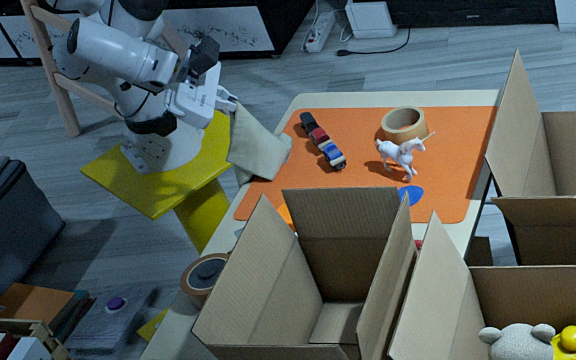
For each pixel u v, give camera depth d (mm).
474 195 1850
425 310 1403
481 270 1580
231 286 1408
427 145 1986
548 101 3278
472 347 1582
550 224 1831
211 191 2359
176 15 3646
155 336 1692
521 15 3603
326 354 1284
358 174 1947
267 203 1524
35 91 3834
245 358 1320
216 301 1372
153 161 2239
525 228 1854
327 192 1513
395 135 1960
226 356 1320
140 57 1775
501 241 2798
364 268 1613
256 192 1952
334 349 1268
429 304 1419
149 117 2169
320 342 1614
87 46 1729
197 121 1807
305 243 1588
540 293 1605
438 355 1417
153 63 1782
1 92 3867
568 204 1693
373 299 1334
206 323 1345
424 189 1882
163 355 1655
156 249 2999
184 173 2237
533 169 2024
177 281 2874
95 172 2292
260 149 1946
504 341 1415
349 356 1586
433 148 1975
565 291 1594
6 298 2807
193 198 2330
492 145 1785
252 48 3699
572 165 2209
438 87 3438
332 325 1639
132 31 1805
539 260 1913
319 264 1622
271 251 1511
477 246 2323
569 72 3389
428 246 1450
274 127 3402
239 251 1439
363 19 3700
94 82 2061
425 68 3543
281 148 1979
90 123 3598
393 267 1433
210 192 2357
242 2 3551
